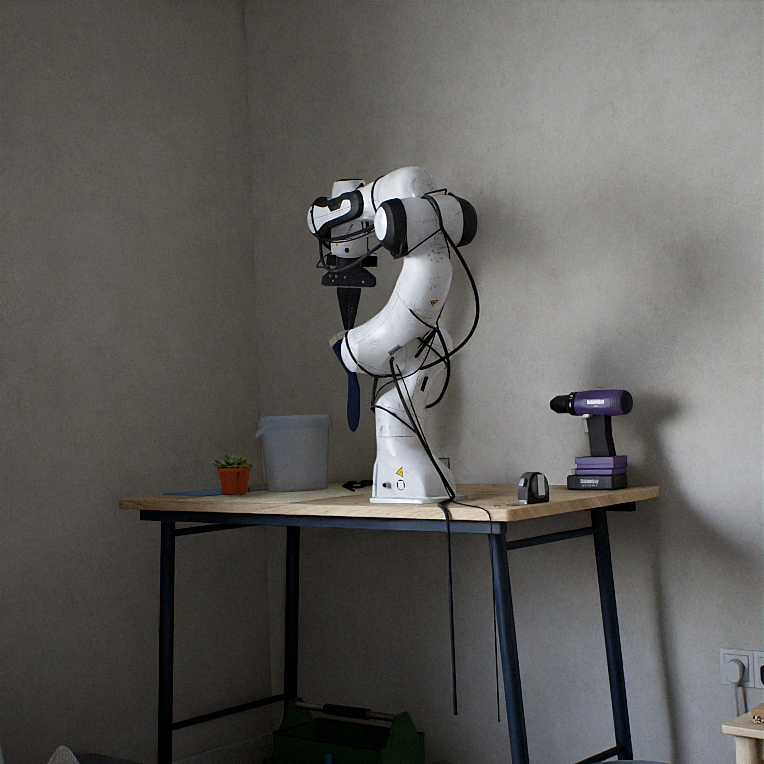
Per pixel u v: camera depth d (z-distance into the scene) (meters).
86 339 3.558
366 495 3.263
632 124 3.227
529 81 3.408
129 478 3.648
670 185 3.167
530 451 3.427
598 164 3.288
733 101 3.065
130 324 3.670
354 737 3.692
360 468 3.784
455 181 3.559
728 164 3.075
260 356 4.022
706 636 3.131
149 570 3.688
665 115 3.172
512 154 3.444
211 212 3.907
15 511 3.375
